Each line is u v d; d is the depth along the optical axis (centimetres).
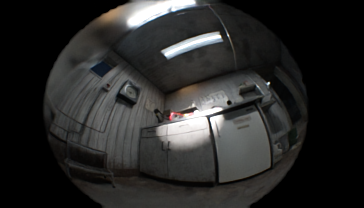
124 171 64.7
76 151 26.7
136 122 120.9
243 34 55.2
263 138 40.7
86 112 54.8
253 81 108.5
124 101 112.0
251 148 44.0
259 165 28.8
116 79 104.8
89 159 36.4
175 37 95.4
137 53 119.1
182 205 16.6
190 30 79.7
